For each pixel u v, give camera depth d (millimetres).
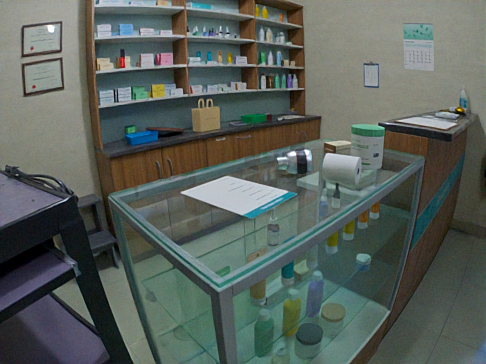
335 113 3031
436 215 1376
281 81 3083
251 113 3042
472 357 990
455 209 2234
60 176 1920
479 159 1968
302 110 3297
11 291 330
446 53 1957
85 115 1958
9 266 390
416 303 1489
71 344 566
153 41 2132
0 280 350
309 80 3166
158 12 2038
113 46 1946
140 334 1409
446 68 2002
